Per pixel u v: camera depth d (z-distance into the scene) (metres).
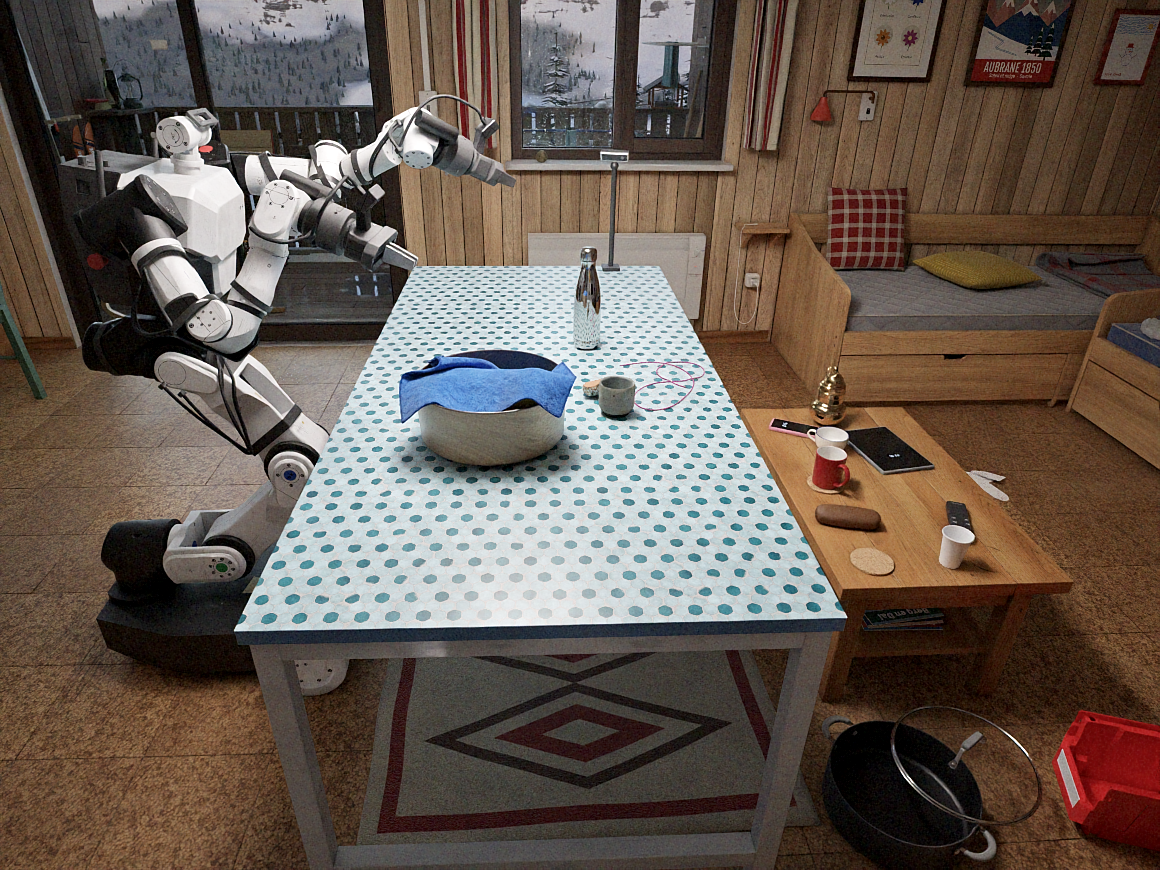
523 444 1.372
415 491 1.322
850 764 1.739
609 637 1.059
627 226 3.784
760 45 3.358
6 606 2.180
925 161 3.704
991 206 3.830
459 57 3.219
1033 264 3.994
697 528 1.234
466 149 1.688
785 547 1.191
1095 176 3.782
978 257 3.592
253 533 1.930
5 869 1.493
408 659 2.014
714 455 1.447
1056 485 2.845
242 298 1.331
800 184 3.728
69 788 1.659
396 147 1.610
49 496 2.695
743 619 1.044
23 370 3.325
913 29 3.405
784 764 1.212
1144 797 1.473
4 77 3.355
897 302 3.349
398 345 1.929
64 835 1.561
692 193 3.722
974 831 1.489
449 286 2.375
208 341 1.300
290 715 1.107
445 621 1.033
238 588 2.013
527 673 1.976
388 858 1.309
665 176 3.676
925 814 1.626
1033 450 3.085
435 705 1.878
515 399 1.336
